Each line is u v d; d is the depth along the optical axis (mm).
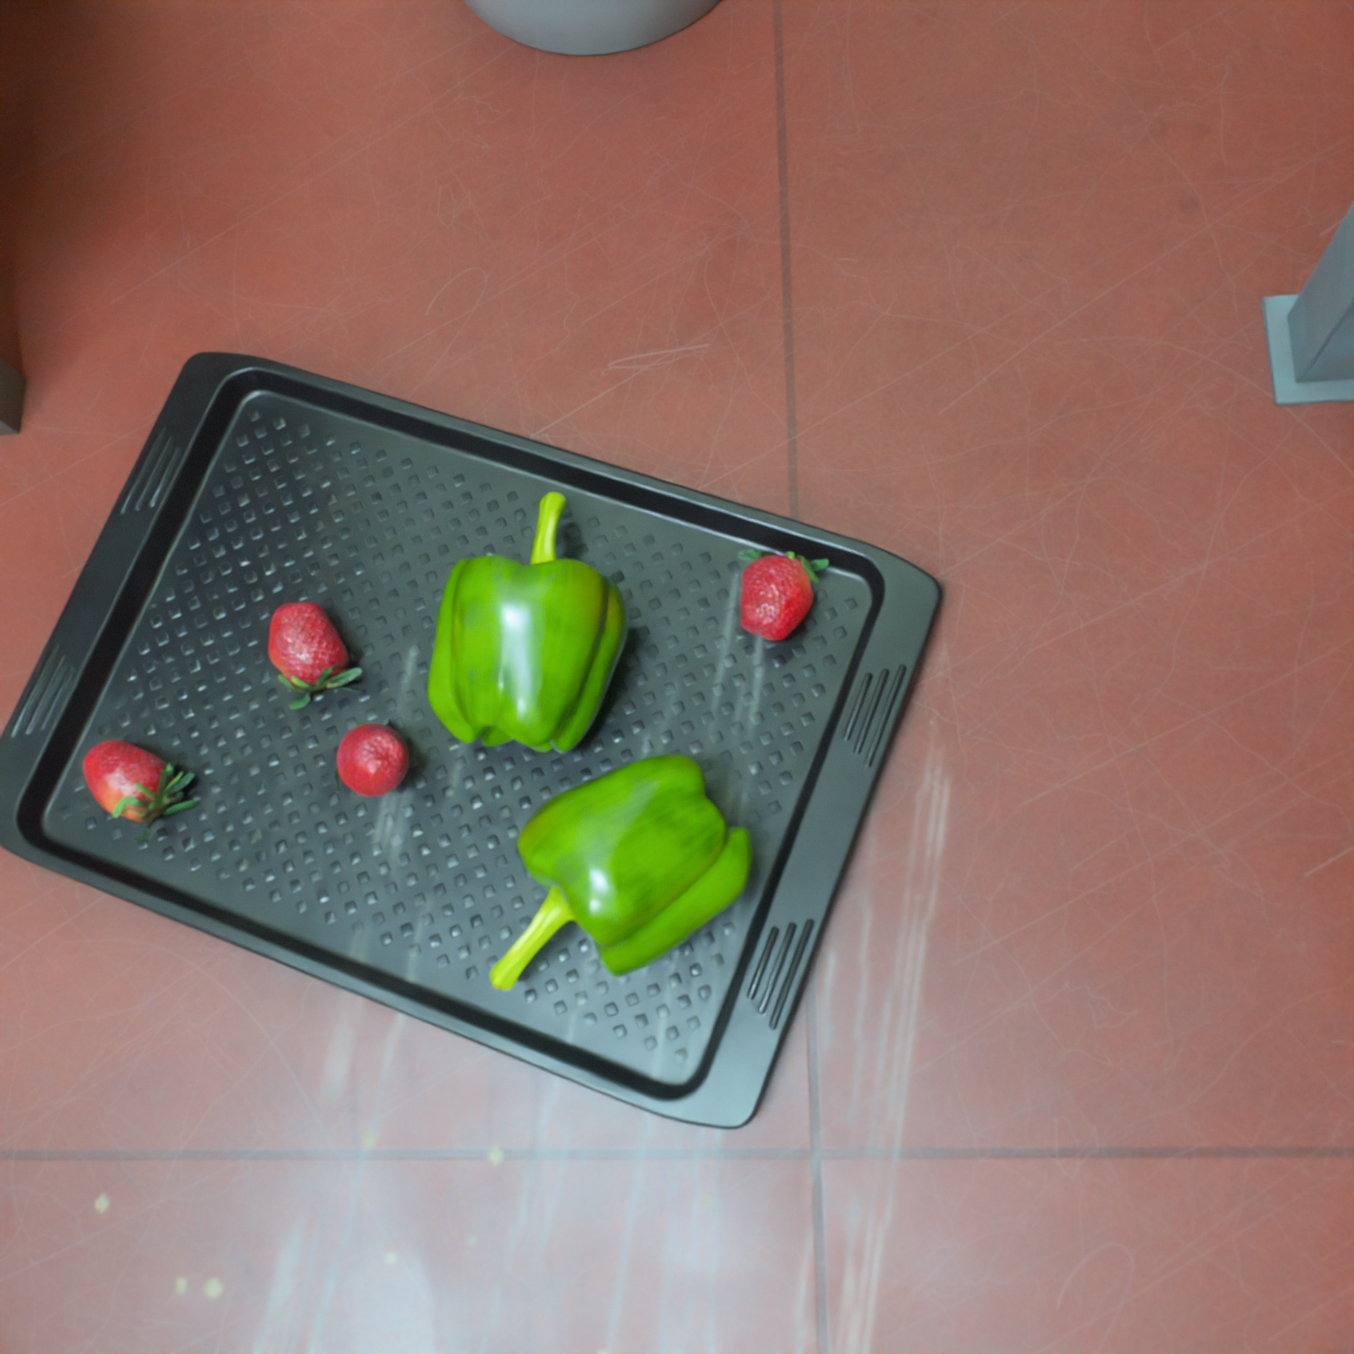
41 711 736
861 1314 632
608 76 811
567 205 793
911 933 671
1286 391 710
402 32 836
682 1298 643
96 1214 686
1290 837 661
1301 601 687
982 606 706
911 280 756
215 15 856
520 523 748
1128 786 676
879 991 666
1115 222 749
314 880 713
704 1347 637
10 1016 716
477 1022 671
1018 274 749
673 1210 653
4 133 854
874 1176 646
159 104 845
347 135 823
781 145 786
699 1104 646
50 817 739
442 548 749
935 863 678
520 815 708
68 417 799
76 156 843
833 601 716
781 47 802
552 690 652
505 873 702
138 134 842
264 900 714
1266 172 746
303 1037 695
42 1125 700
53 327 815
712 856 635
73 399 802
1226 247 738
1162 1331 616
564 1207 659
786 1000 653
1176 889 661
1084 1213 631
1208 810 668
